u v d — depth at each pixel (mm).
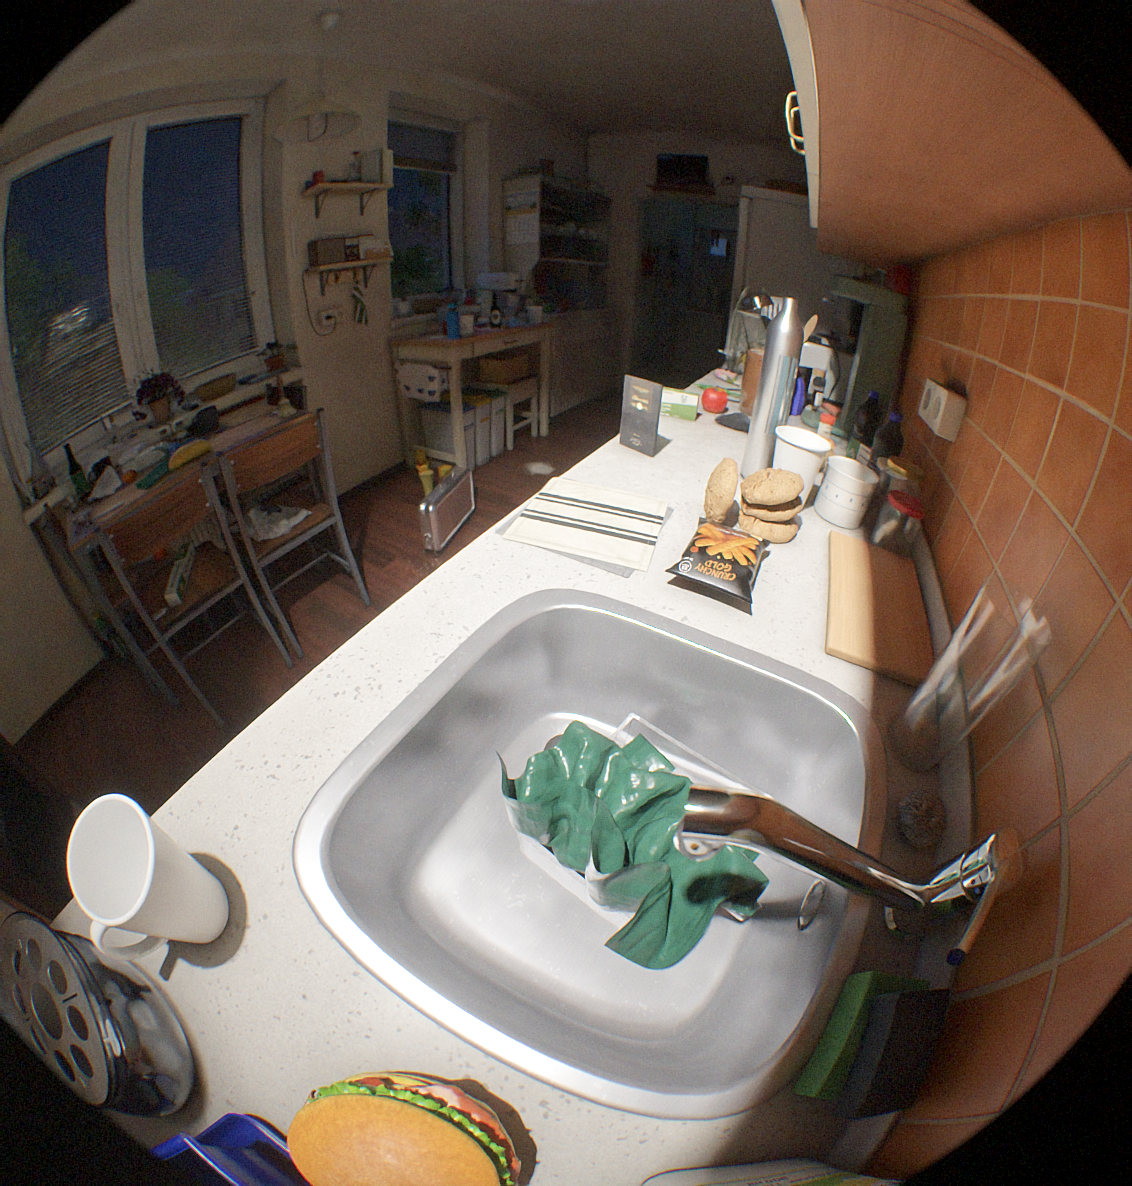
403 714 340
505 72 1464
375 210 1698
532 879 375
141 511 762
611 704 510
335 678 367
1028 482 249
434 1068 129
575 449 2953
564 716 533
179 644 1450
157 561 1210
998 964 75
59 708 1025
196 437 1328
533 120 2156
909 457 686
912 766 278
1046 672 176
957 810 218
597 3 702
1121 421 96
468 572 492
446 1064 133
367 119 1299
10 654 777
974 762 236
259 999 140
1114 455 110
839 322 1547
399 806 342
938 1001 85
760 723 404
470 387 2769
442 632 418
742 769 446
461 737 407
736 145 2203
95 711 1094
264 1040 115
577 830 310
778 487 511
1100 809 66
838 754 334
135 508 922
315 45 731
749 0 454
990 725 233
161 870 134
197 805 246
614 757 398
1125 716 73
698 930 243
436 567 1901
